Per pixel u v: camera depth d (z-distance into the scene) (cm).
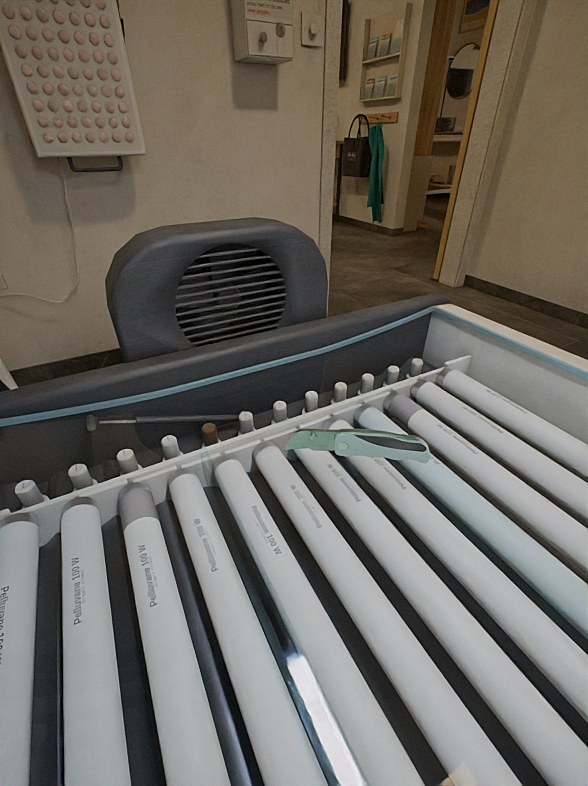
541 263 196.9
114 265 49.5
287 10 117.5
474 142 201.0
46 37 93.8
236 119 136.0
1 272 125.9
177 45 118.3
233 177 145.2
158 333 52.1
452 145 559.7
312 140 152.3
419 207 373.4
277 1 115.2
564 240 184.5
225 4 118.8
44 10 91.8
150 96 121.4
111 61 101.6
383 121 331.5
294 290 59.1
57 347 145.8
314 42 134.7
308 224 170.0
